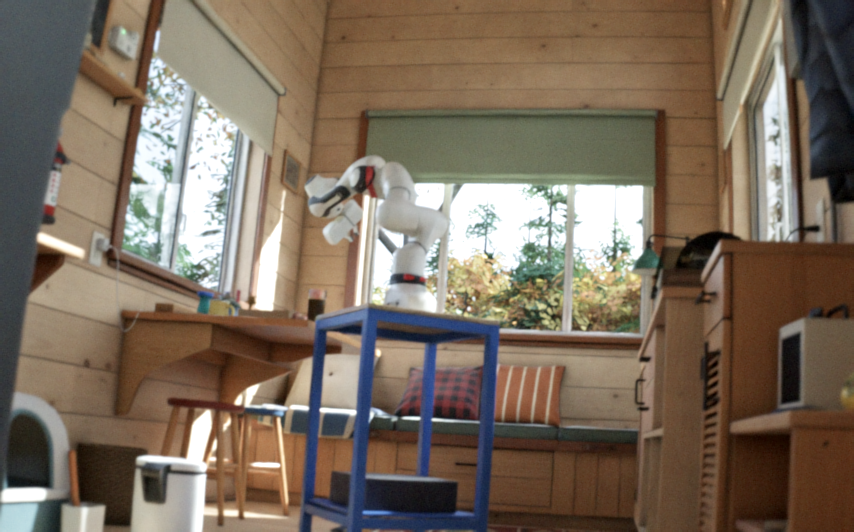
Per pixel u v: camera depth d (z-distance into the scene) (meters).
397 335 3.010
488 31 4.949
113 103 2.960
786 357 1.565
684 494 2.056
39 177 0.783
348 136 4.984
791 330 1.542
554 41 4.852
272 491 4.052
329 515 2.552
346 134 4.990
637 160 4.571
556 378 4.360
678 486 2.064
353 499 2.406
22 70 0.758
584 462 3.732
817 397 1.449
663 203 4.508
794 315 1.663
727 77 3.786
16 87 0.753
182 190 3.704
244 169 4.317
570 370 4.442
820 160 1.423
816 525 1.054
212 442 3.504
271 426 4.002
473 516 2.591
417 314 2.590
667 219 4.504
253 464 3.415
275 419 3.582
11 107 0.749
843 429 1.074
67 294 2.728
